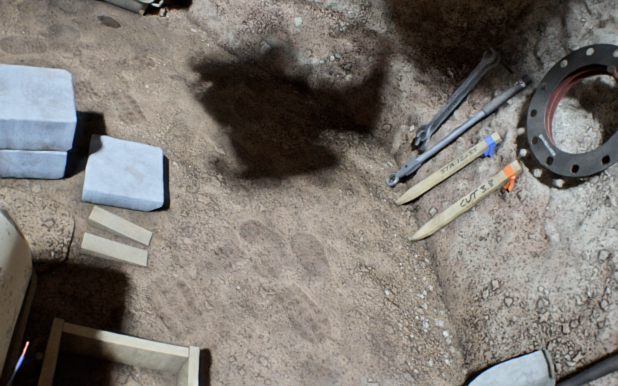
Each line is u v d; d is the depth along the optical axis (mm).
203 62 1667
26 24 1298
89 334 687
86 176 964
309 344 1012
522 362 1001
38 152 886
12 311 453
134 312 852
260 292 1052
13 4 1335
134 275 912
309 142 1634
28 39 1253
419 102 1778
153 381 771
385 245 1417
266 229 1213
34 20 1333
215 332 915
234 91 1626
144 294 893
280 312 1038
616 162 1041
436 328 1256
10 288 448
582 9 1309
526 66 1463
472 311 1259
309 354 991
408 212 1624
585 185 1103
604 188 1050
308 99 1869
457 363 1189
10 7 1316
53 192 943
